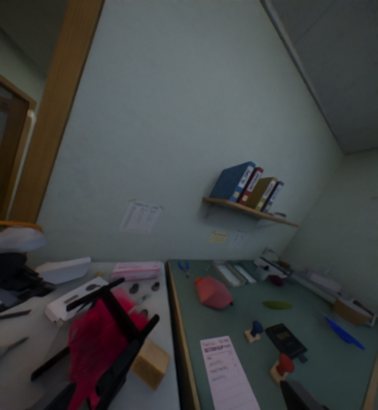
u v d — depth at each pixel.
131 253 0.531
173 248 0.614
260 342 0.320
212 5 0.370
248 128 0.561
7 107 1.087
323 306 0.579
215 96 0.459
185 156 0.487
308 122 0.709
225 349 0.280
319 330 0.420
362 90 0.584
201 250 0.700
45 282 0.204
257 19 0.431
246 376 0.243
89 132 0.353
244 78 0.480
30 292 0.153
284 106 0.602
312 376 0.275
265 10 0.430
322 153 0.873
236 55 0.442
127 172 0.424
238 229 0.773
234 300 0.449
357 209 0.839
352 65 0.513
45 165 0.332
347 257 0.796
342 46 0.471
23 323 0.228
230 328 0.335
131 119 0.382
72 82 0.304
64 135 0.335
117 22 0.308
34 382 0.171
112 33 0.310
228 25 0.403
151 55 0.352
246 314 0.399
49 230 0.390
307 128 0.723
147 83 0.369
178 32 0.359
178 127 0.443
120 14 0.306
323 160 0.909
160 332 0.277
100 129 0.360
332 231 0.905
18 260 0.154
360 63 0.501
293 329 0.393
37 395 0.162
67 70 0.295
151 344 0.219
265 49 0.476
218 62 0.426
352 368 0.320
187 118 0.445
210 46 0.402
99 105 0.343
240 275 0.599
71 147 0.348
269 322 0.393
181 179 0.512
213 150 0.527
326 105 0.692
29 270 0.187
